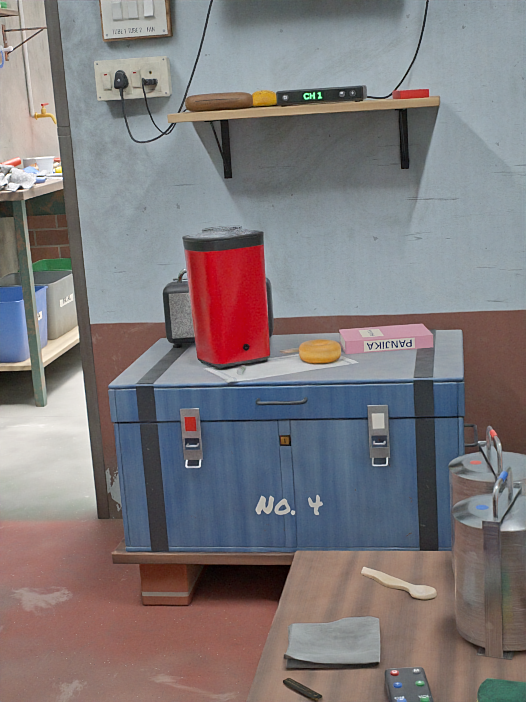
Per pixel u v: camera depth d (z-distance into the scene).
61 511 3.221
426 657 1.427
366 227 2.839
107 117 2.879
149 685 2.240
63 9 2.832
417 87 2.741
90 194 2.933
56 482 3.469
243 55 2.789
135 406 2.454
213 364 2.506
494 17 2.676
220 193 2.878
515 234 2.785
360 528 2.440
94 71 2.856
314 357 2.486
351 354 2.577
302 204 2.851
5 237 5.436
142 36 2.789
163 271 2.950
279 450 2.429
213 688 2.213
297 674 1.407
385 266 2.855
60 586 2.724
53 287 4.702
